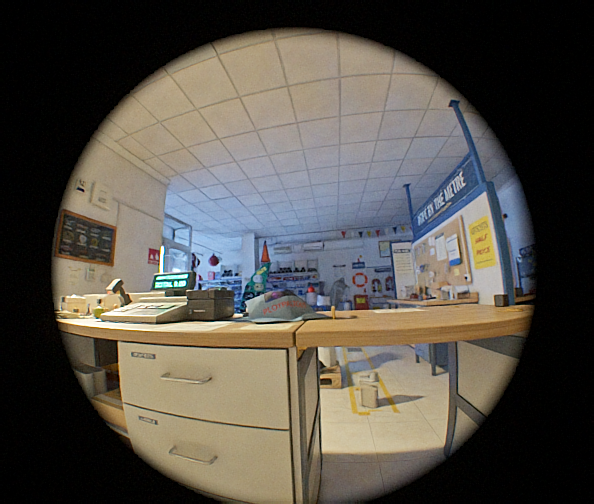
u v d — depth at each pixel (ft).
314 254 28.766
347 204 17.744
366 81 6.825
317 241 28.627
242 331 1.826
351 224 22.819
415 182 14.183
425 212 12.009
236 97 7.422
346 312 3.427
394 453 3.703
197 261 23.831
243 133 9.399
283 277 29.018
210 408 1.773
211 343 1.837
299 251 29.111
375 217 20.969
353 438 4.396
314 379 2.979
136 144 9.137
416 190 15.361
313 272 27.265
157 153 10.051
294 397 1.718
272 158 11.390
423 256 12.483
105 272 8.625
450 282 9.503
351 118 8.691
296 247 29.364
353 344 1.619
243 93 7.245
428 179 13.732
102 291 8.413
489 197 6.327
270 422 1.664
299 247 29.283
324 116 8.583
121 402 2.427
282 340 1.725
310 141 10.160
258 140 9.916
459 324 1.500
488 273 6.827
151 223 11.526
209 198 15.545
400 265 14.413
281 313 2.609
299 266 28.916
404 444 3.935
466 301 7.494
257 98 7.529
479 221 7.094
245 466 1.649
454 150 10.479
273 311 2.632
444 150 10.570
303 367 1.929
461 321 1.630
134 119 7.590
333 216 20.324
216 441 1.725
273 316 2.606
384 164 12.149
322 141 10.179
